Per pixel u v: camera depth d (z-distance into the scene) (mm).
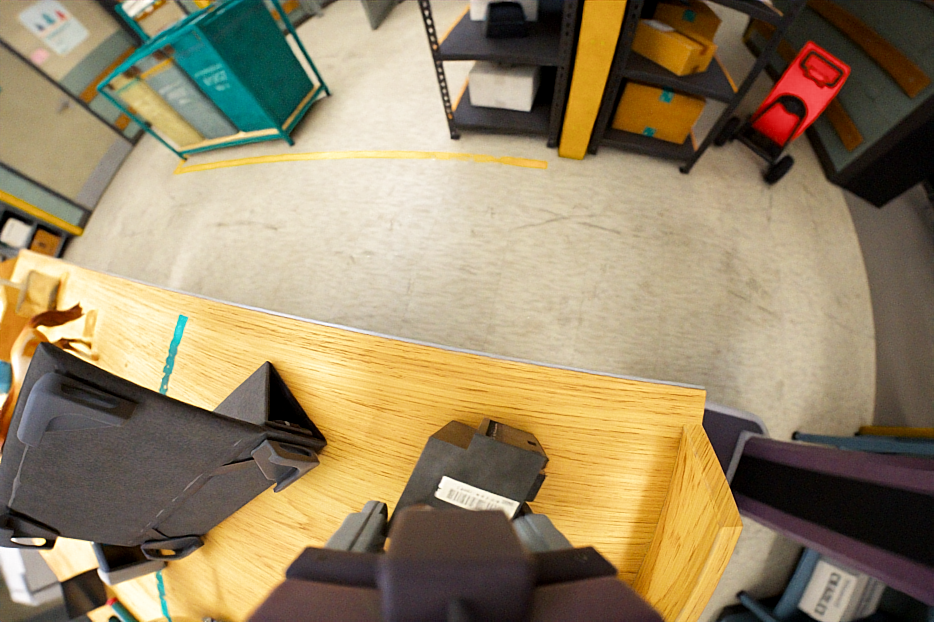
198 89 1015
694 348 1012
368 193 1309
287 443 179
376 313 1154
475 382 218
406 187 1297
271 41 997
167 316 261
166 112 1124
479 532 64
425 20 716
